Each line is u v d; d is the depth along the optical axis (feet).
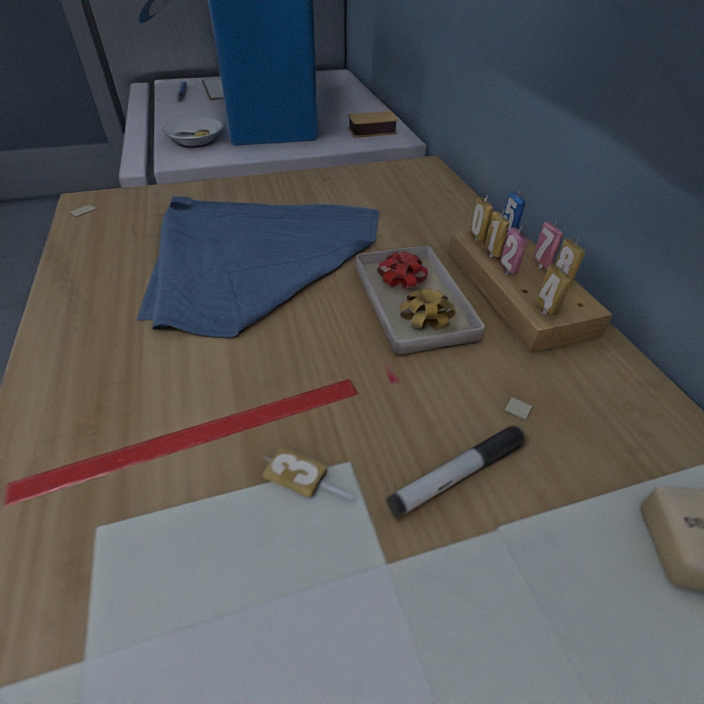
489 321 1.781
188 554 1.136
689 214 1.446
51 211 7.988
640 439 1.404
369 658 0.989
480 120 2.433
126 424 1.416
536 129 2.036
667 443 1.396
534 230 2.172
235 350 1.649
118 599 1.064
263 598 1.068
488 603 1.068
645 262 1.627
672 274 1.537
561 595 1.083
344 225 2.270
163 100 3.552
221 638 1.011
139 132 3.122
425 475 1.256
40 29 6.774
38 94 7.256
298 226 2.256
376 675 0.968
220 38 2.559
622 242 1.705
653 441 1.400
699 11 1.318
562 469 1.327
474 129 2.502
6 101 7.209
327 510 1.221
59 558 1.133
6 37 6.734
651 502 1.173
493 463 1.337
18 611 1.051
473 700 0.941
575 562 1.137
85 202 2.399
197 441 1.375
